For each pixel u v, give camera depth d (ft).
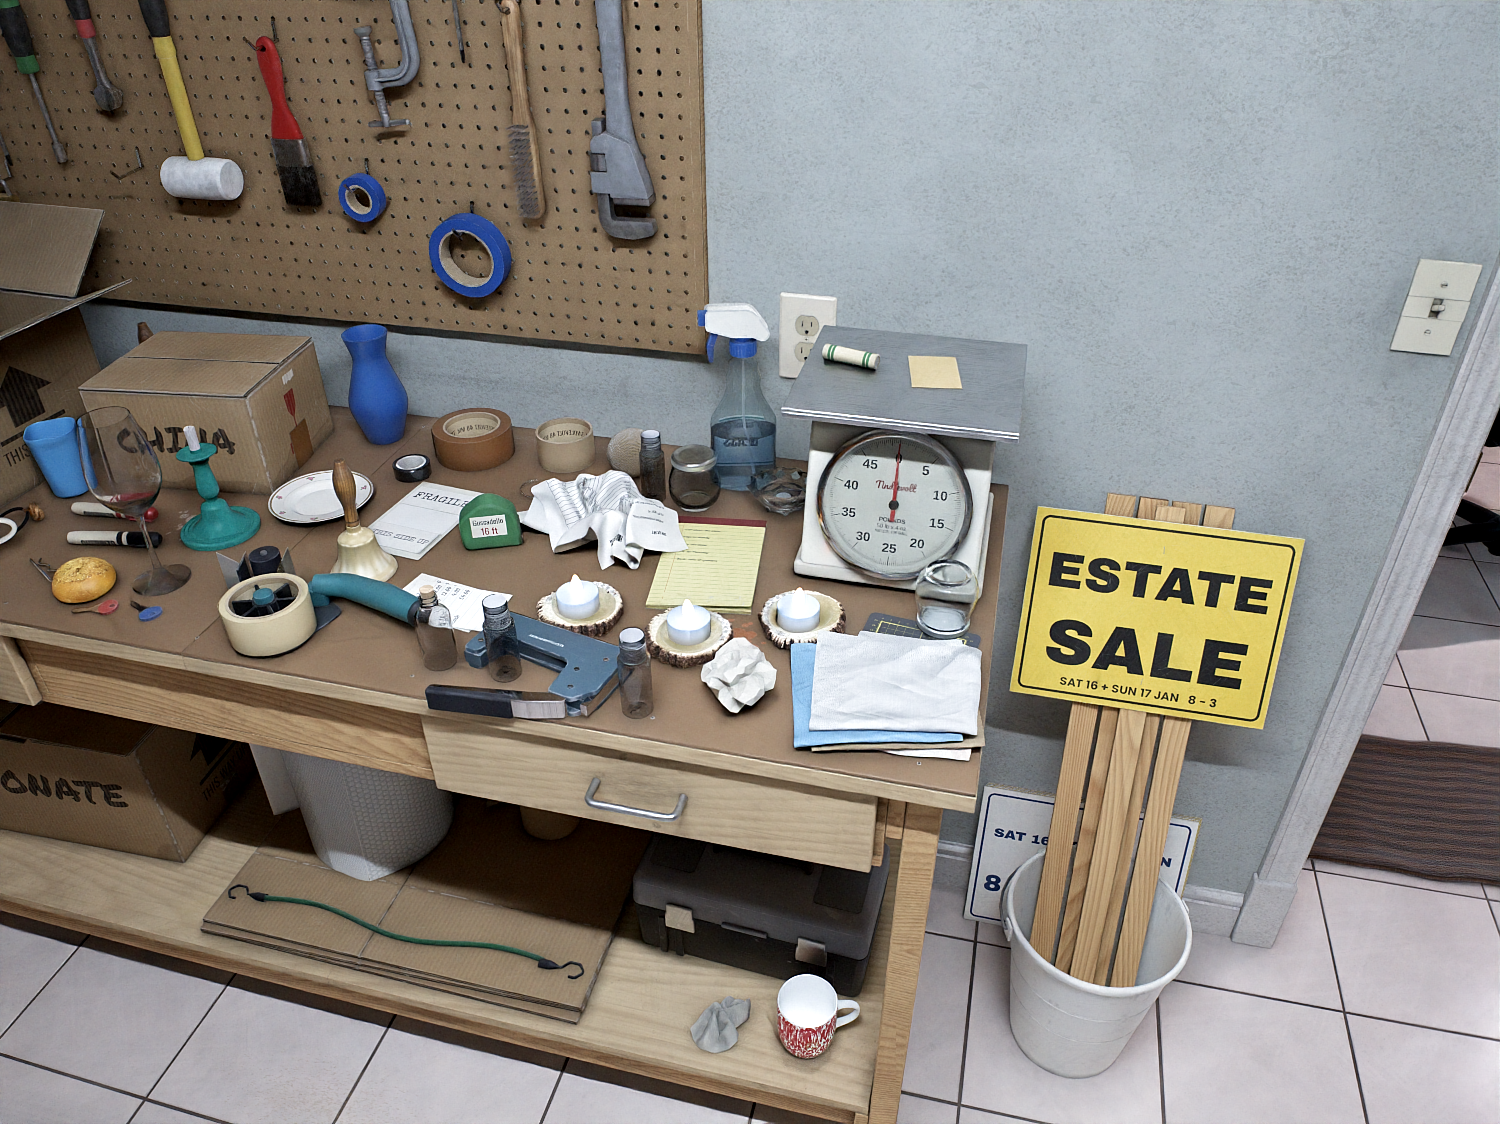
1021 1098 5.486
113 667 4.332
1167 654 4.988
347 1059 5.661
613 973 5.357
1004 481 5.052
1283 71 3.858
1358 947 6.211
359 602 4.171
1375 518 4.705
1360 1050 5.676
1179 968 4.990
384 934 5.422
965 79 4.138
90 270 5.568
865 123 4.319
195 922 5.592
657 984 5.305
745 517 4.802
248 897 5.629
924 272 4.598
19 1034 5.749
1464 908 6.427
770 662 3.972
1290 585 4.790
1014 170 4.280
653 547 4.478
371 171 4.872
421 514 4.821
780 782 3.660
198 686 4.260
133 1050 5.684
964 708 3.621
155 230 5.332
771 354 4.983
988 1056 5.679
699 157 4.480
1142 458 4.821
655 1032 5.091
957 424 3.811
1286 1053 5.670
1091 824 5.338
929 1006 5.928
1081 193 4.265
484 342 5.322
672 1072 5.126
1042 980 5.134
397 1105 5.454
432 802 5.757
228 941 5.497
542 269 4.939
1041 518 4.967
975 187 4.353
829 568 4.325
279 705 4.198
